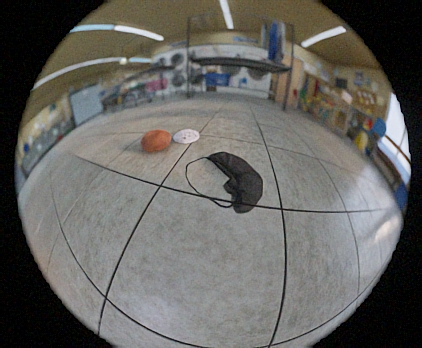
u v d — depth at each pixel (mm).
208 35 2102
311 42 882
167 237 186
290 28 818
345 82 1041
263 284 118
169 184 287
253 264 150
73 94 1554
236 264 152
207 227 207
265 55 2262
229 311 85
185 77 3418
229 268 147
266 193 271
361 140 842
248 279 129
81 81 1732
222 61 1677
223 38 2134
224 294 111
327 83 1904
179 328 52
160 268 138
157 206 236
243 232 199
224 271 144
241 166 325
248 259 158
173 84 3631
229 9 740
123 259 132
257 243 180
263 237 188
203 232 199
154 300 88
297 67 2158
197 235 194
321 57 1300
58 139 1553
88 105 2773
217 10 816
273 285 112
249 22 1202
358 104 893
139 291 93
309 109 2976
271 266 141
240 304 94
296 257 143
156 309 75
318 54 1284
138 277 114
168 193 266
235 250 172
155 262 145
